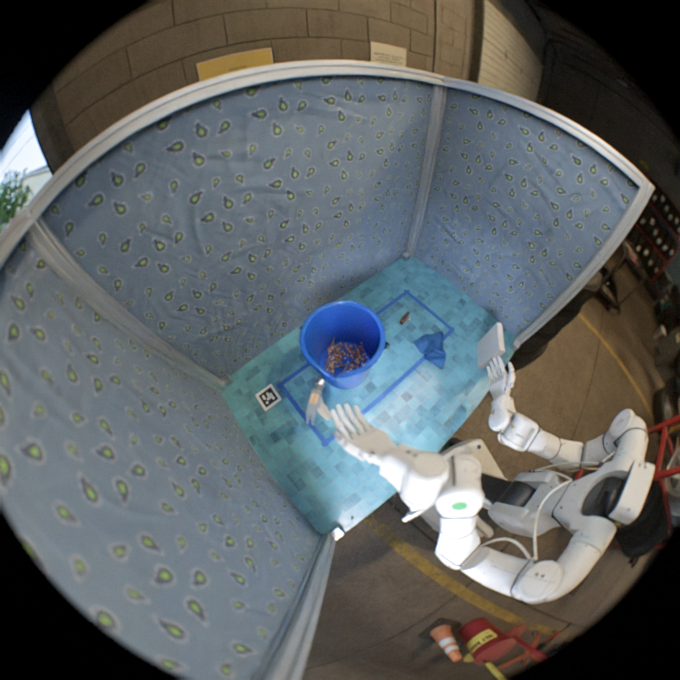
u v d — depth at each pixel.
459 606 0.695
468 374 0.899
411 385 0.892
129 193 0.270
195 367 0.702
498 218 0.707
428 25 0.481
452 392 0.866
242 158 0.392
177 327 0.585
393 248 1.120
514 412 0.596
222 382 0.887
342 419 0.507
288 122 0.384
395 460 0.370
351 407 0.861
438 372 0.913
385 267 1.207
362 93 0.404
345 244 0.861
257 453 0.776
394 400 0.866
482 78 1.031
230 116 0.297
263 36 0.357
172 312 0.541
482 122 0.480
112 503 0.134
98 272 0.310
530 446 0.485
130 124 0.161
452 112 0.528
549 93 1.813
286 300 0.865
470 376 0.894
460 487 0.286
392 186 0.776
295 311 0.953
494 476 0.716
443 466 0.327
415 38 0.590
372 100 0.436
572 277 0.566
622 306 1.918
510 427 0.539
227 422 0.744
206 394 0.738
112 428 0.227
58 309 0.195
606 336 1.700
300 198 0.581
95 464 0.150
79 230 0.222
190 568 0.155
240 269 0.621
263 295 0.762
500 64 0.887
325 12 0.319
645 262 2.082
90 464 0.141
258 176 0.453
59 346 0.177
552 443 0.467
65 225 0.187
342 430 0.483
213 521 0.293
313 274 0.865
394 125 0.548
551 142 0.346
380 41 0.577
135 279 0.399
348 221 0.777
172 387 0.528
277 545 0.384
